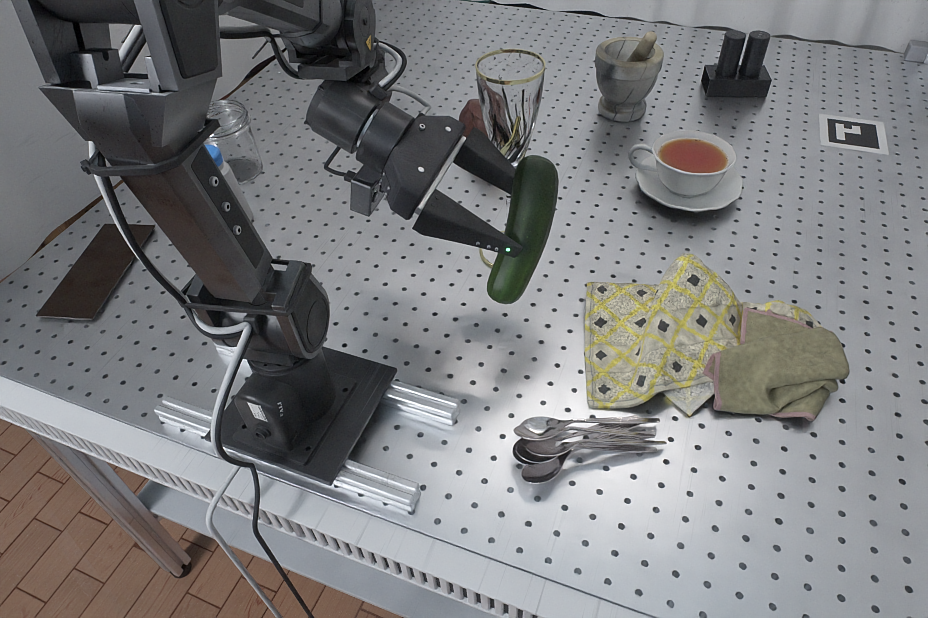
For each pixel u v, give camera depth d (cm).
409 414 64.8
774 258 78.1
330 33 53.7
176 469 61.8
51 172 85.2
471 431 63.1
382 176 61.3
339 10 53.5
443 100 107.4
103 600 122.7
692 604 51.1
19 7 31.7
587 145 96.4
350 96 59.4
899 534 54.2
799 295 73.7
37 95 80.7
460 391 66.5
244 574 63.7
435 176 61.3
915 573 51.9
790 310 69.4
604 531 55.6
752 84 102.4
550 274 77.8
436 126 63.2
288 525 60.1
